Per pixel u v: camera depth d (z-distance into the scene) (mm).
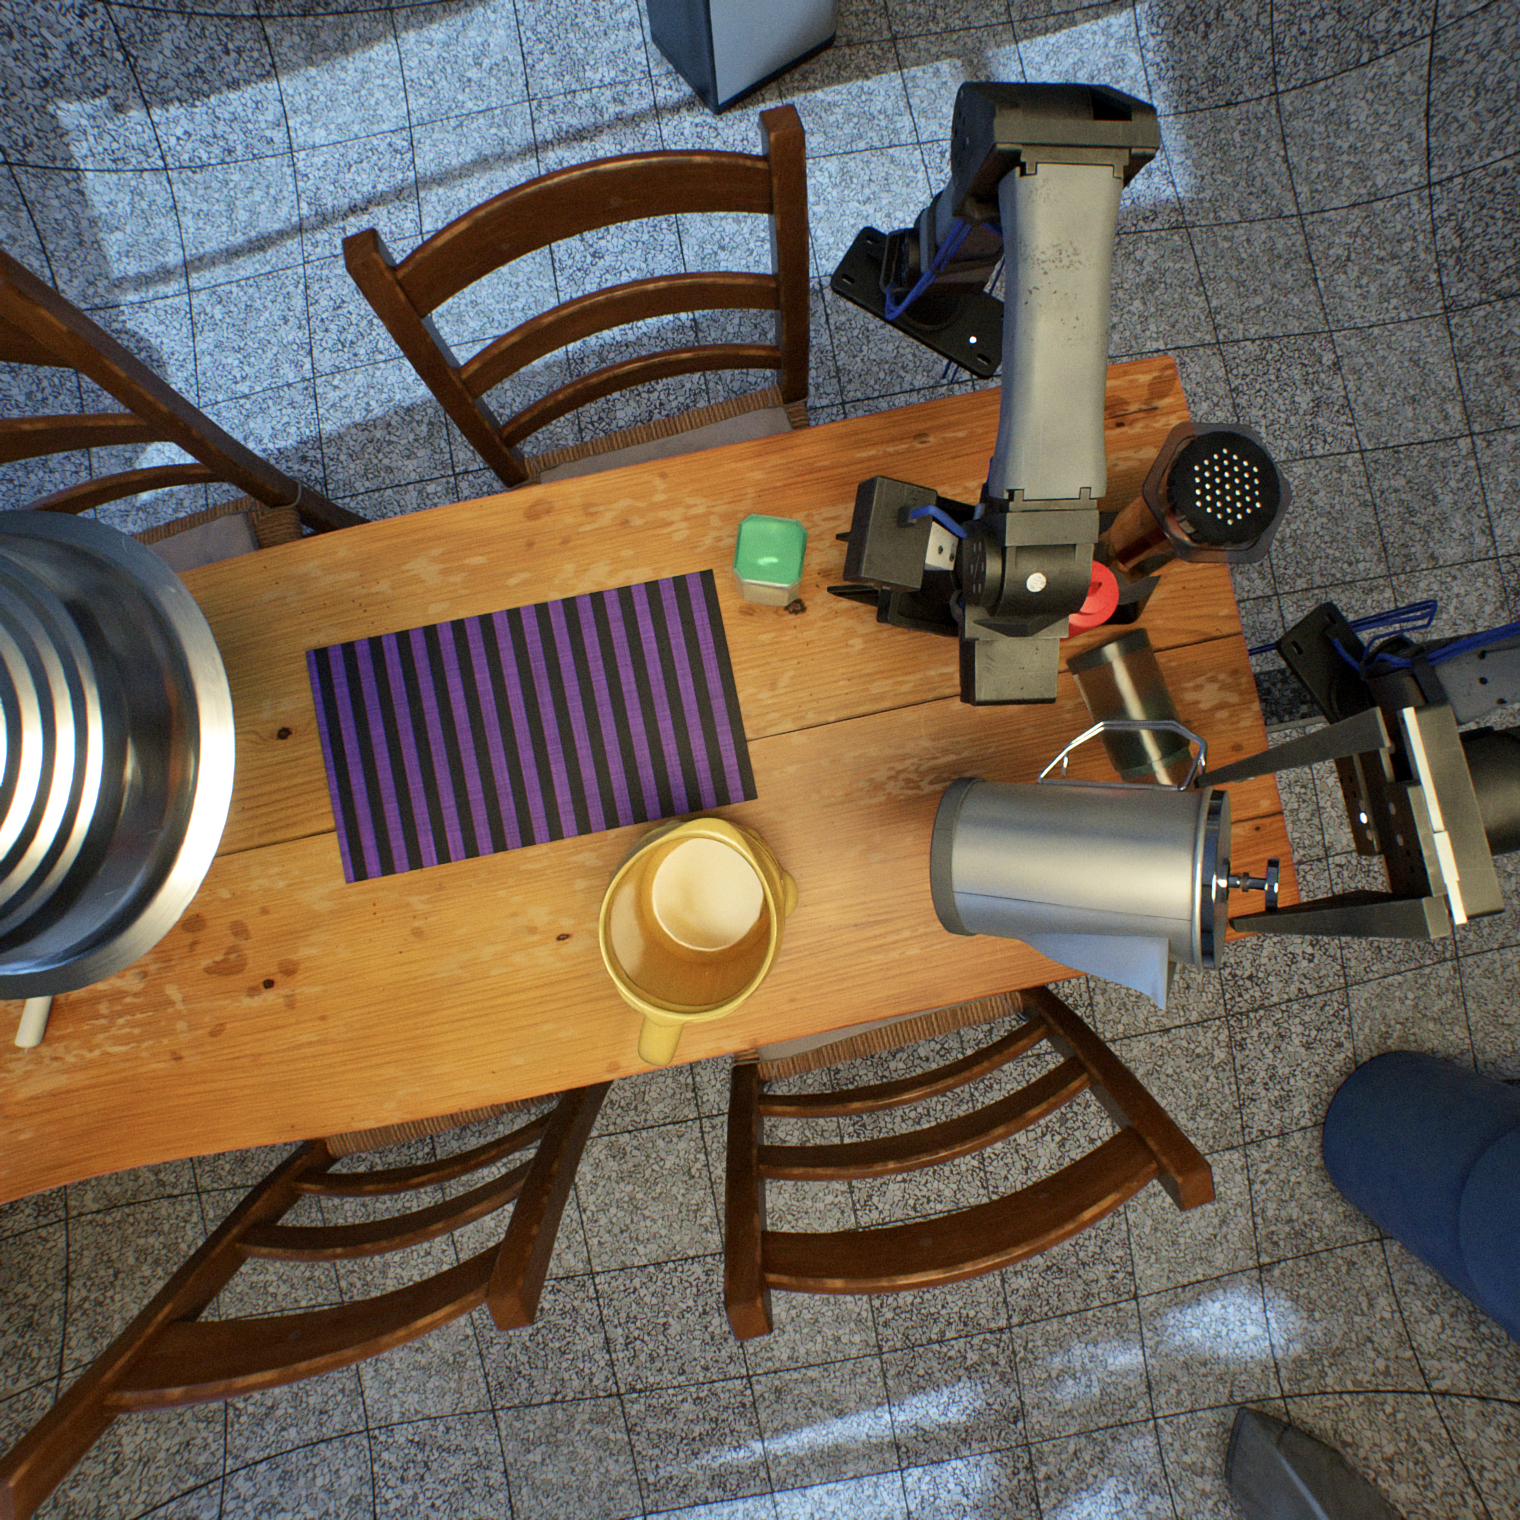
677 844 848
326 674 861
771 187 819
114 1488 1597
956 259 687
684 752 857
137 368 881
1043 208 443
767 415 1153
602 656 861
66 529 385
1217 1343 1598
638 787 856
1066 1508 1588
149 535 1192
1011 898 477
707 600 863
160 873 374
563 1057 850
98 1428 759
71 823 327
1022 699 592
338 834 856
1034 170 435
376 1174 1069
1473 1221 1208
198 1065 850
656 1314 1604
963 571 569
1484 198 1674
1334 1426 1593
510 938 854
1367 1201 1464
